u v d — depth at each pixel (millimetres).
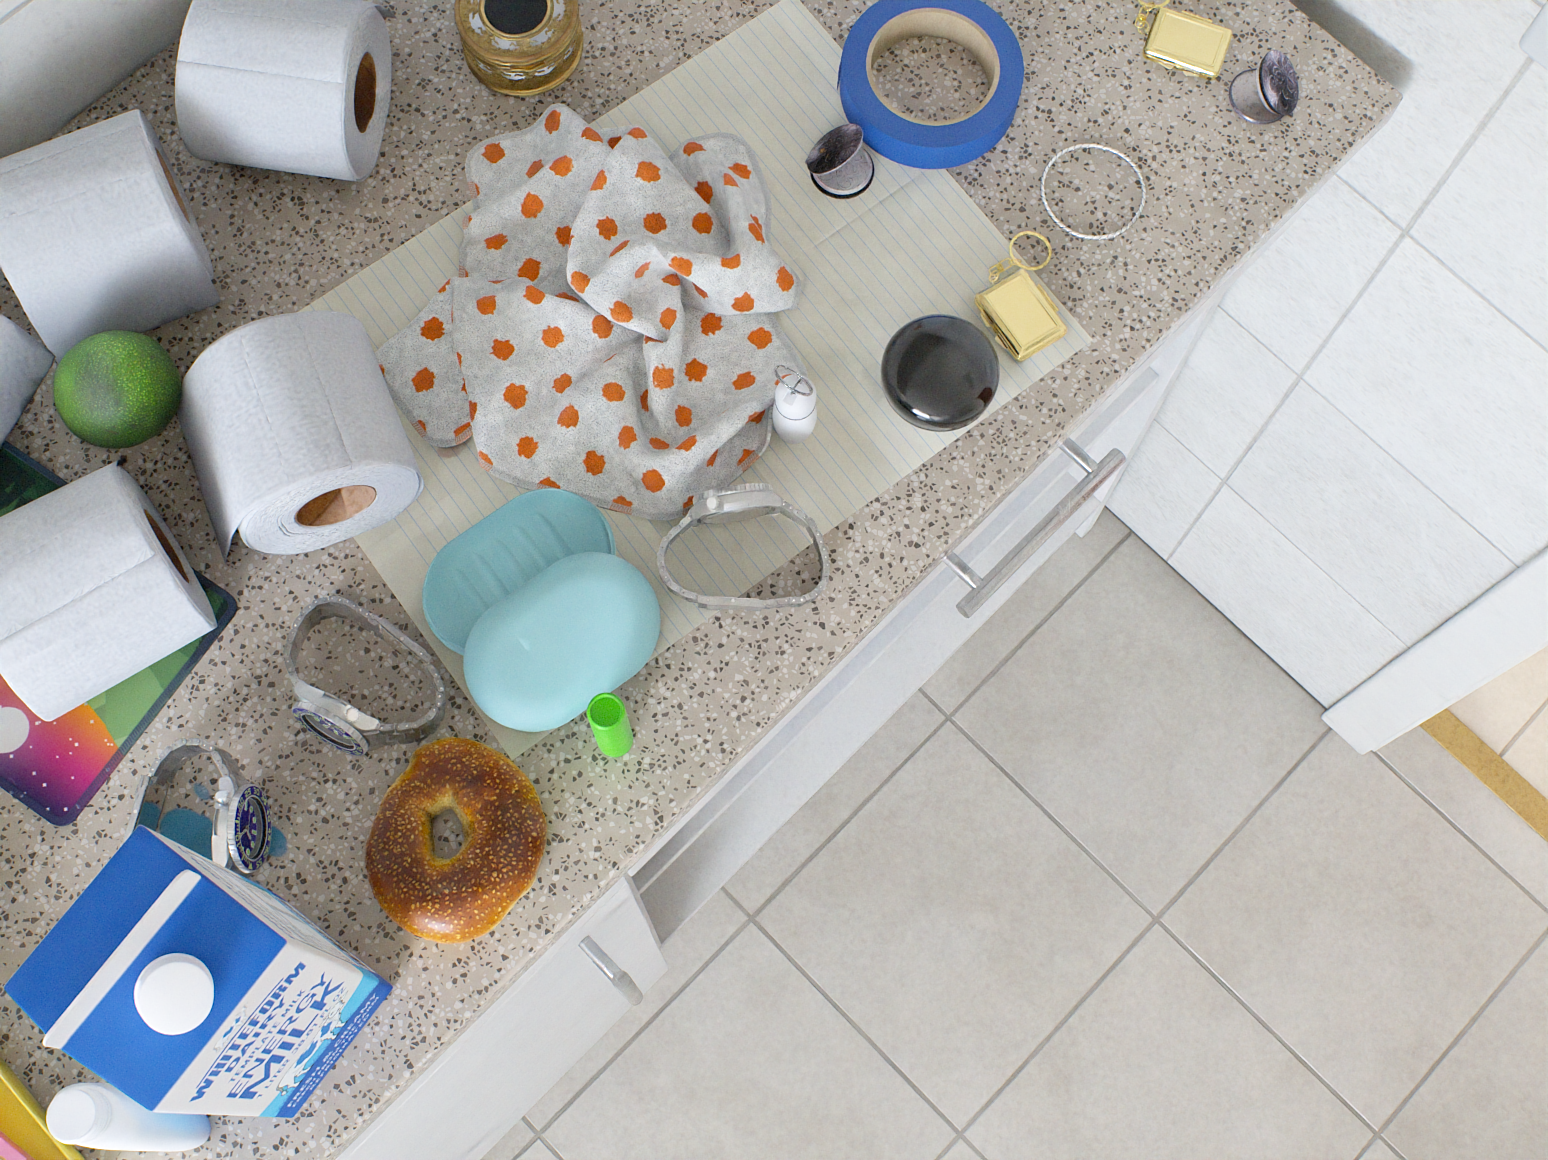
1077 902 1853
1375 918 1855
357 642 992
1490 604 1489
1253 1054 1811
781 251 1070
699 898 1728
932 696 1915
